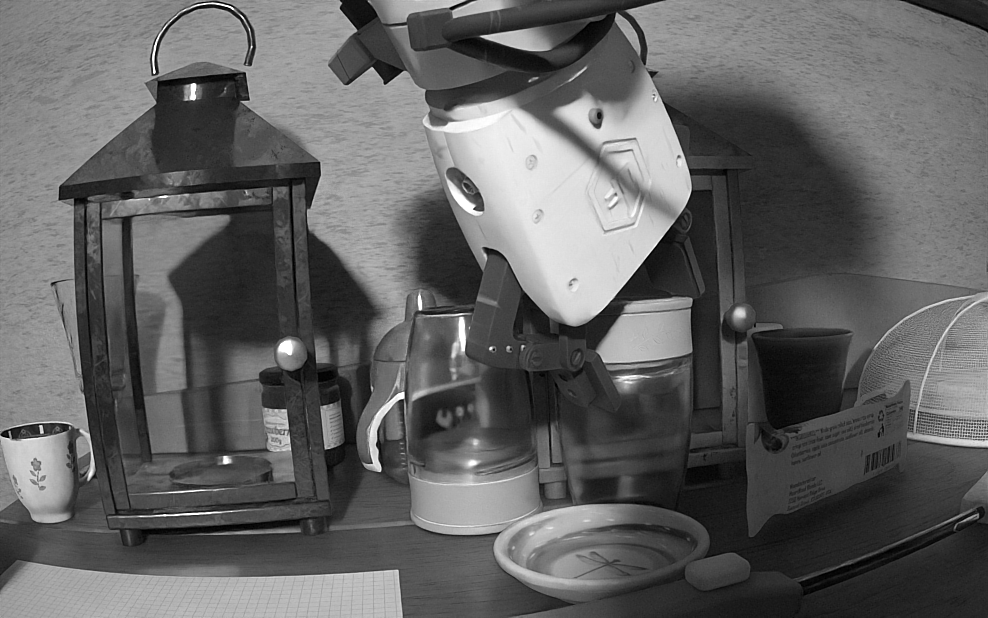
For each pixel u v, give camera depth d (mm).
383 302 633
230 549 353
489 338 277
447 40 205
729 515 374
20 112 547
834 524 338
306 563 337
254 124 375
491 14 194
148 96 580
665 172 296
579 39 223
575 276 271
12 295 558
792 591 232
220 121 372
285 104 607
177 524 348
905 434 401
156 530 377
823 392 505
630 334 344
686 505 400
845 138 717
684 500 409
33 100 550
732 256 431
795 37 701
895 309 712
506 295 278
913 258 742
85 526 367
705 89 682
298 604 287
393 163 629
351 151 621
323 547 361
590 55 234
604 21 229
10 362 560
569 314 277
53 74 553
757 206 698
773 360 521
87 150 570
